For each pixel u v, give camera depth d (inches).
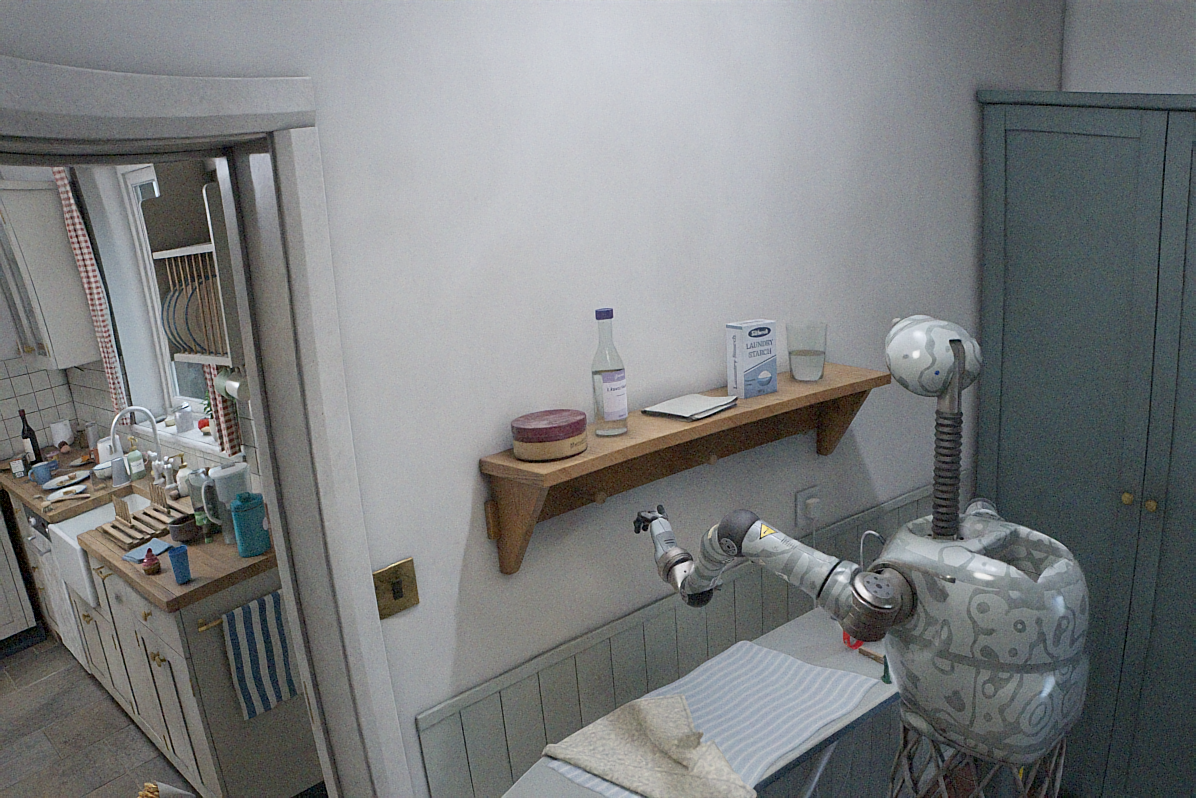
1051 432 111.11
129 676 143.24
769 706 83.59
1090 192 93.91
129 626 131.47
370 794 73.75
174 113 45.03
